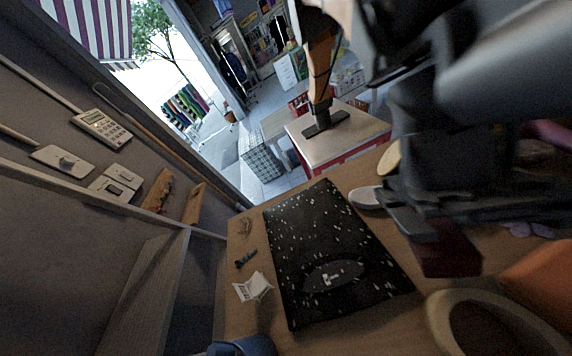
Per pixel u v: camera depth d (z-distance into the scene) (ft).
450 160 0.350
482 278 0.613
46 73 1.530
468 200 0.331
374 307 0.729
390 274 0.733
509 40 0.172
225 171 8.554
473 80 0.215
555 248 0.519
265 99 13.640
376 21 0.313
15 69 1.294
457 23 0.225
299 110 4.317
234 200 4.262
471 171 0.341
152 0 16.967
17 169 0.875
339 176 1.323
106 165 1.710
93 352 1.047
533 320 0.434
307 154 1.752
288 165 5.582
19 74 1.322
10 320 0.831
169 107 10.643
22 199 1.064
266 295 1.017
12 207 1.009
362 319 0.724
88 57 1.774
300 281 0.916
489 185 0.330
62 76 1.662
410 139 0.400
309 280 0.895
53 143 1.358
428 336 0.595
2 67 1.243
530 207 0.279
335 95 4.173
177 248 1.507
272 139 4.525
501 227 0.671
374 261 0.796
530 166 0.741
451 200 0.360
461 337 0.554
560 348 0.389
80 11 5.544
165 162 2.598
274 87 14.790
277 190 5.551
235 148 9.837
